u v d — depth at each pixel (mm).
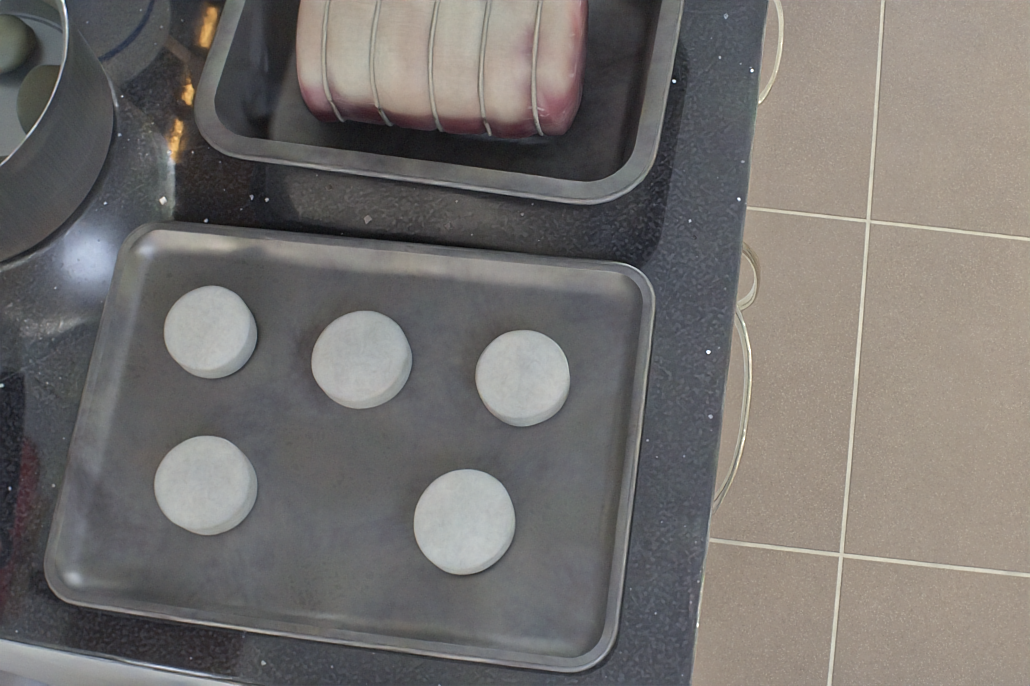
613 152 920
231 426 860
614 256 895
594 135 925
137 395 869
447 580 821
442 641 797
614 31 954
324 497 841
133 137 939
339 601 818
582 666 788
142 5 979
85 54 899
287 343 879
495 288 888
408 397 863
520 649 796
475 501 814
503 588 818
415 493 841
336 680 802
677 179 913
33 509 845
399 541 830
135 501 844
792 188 1912
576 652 796
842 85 1969
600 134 926
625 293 880
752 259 1207
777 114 1955
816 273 1865
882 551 1727
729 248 894
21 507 846
